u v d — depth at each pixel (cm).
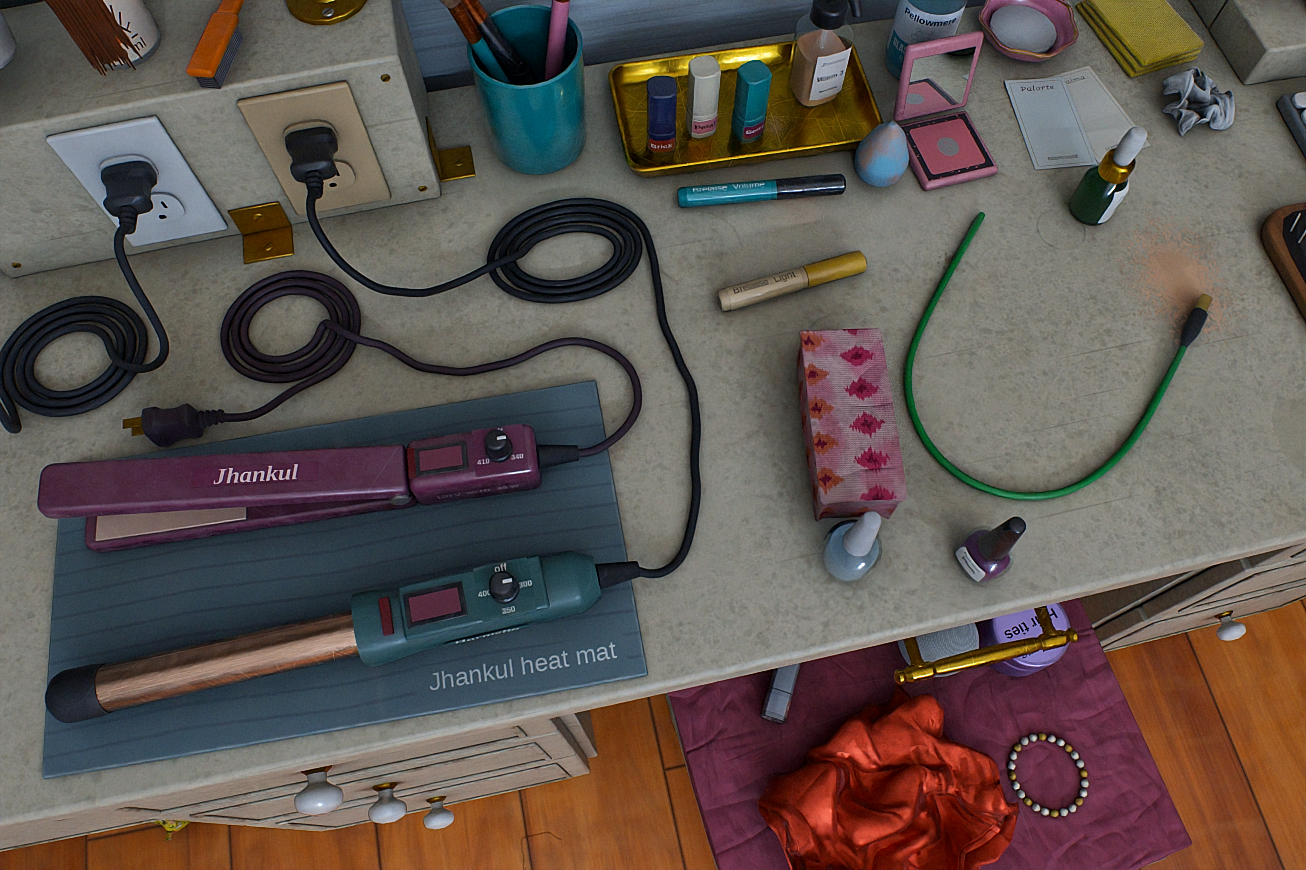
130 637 56.8
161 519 58.2
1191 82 71.5
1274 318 66.5
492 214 70.1
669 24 77.6
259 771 54.1
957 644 79.6
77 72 57.7
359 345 65.6
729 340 65.7
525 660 56.3
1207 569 86.7
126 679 52.2
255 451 61.8
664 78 66.8
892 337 65.8
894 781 77.9
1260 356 65.3
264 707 55.1
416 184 68.7
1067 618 82.2
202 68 55.3
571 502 60.4
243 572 58.5
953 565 59.1
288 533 59.5
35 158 58.4
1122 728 83.2
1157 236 69.4
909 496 61.0
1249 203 70.7
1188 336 64.8
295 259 68.5
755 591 58.4
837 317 66.5
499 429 58.7
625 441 62.6
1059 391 64.1
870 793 78.7
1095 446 62.4
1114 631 103.2
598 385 64.3
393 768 73.5
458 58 76.0
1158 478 61.5
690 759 82.3
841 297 67.1
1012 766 81.4
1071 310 66.8
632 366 64.3
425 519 59.9
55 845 121.4
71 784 53.6
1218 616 108.4
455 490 58.3
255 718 54.9
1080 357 65.2
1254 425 63.1
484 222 69.8
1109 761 82.0
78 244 66.3
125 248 67.8
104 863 120.6
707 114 70.4
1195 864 120.6
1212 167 72.2
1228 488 61.2
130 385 64.3
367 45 58.4
